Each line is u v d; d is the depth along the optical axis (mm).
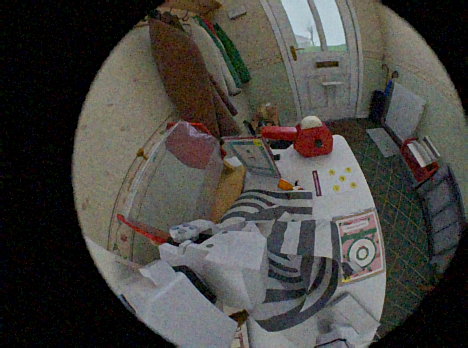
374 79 841
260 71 982
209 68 480
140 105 188
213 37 354
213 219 313
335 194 266
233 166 439
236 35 606
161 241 97
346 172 287
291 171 346
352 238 192
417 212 494
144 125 220
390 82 652
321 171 314
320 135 279
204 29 278
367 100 1122
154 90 230
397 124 808
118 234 86
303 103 1311
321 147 292
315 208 265
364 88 993
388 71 597
